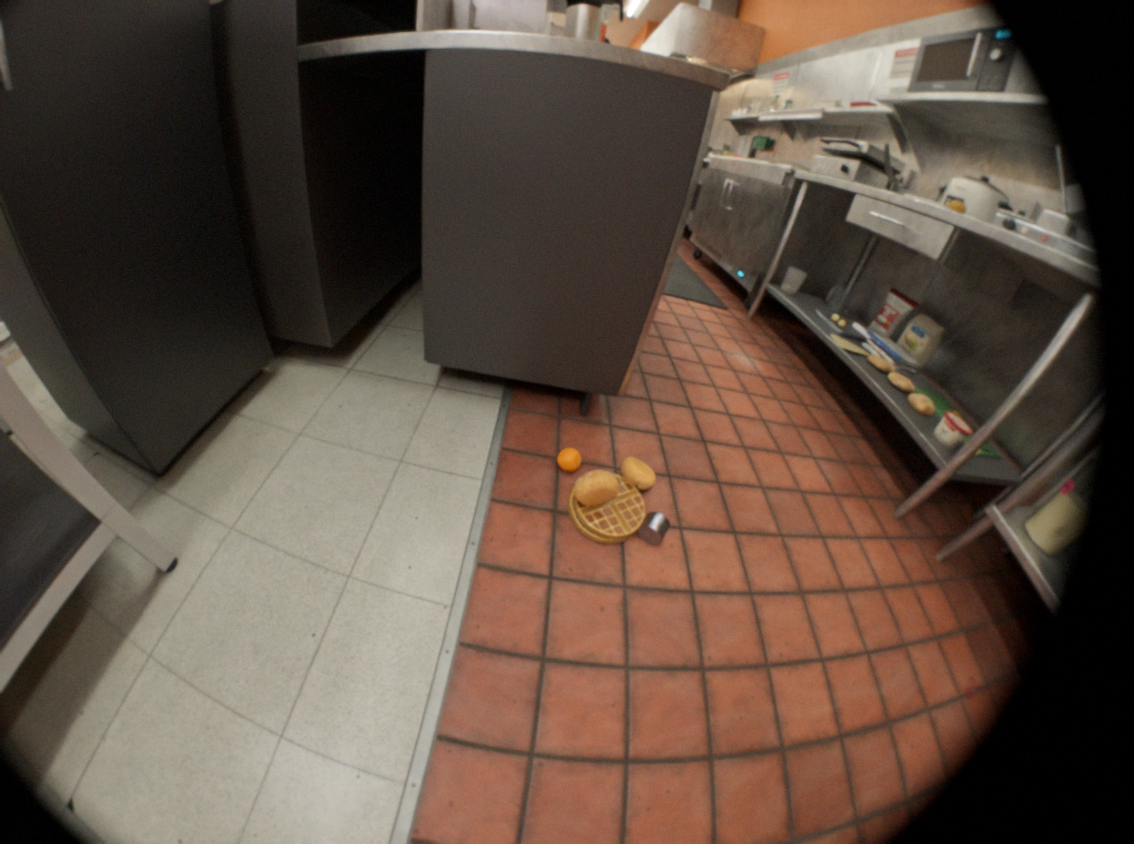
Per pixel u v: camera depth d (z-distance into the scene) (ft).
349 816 0.879
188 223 1.969
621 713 1.353
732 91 9.854
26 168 0.827
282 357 3.661
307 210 2.506
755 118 7.682
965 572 1.579
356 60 1.946
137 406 1.804
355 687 1.396
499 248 2.445
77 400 1.755
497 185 2.180
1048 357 0.939
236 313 2.672
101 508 1.194
